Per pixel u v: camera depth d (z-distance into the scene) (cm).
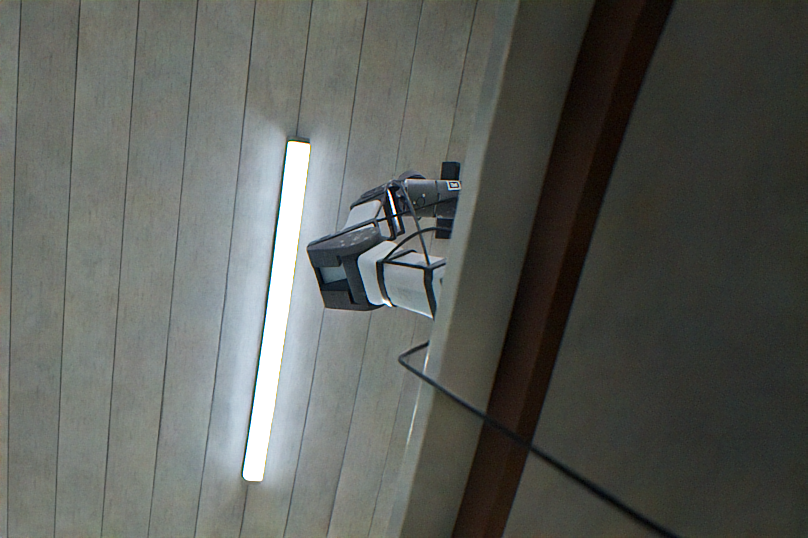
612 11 36.2
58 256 220.3
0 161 208.4
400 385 239.6
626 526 52.1
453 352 46.0
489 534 47.2
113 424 242.9
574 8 37.7
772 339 46.1
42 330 229.5
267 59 198.0
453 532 51.4
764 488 51.0
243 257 221.6
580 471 50.0
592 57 37.4
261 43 196.2
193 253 220.9
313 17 193.3
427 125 205.5
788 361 46.8
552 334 41.5
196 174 211.3
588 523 51.8
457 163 100.6
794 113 40.4
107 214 215.6
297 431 245.5
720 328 45.7
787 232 43.2
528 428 44.0
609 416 48.2
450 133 206.4
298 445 247.7
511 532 51.9
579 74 38.4
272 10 192.5
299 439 246.8
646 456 49.6
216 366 236.3
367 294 80.4
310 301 227.5
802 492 51.2
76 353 232.8
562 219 39.6
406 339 233.1
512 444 44.5
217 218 216.7
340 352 234.5
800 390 47.7
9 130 204.9
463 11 192.5
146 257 221.1
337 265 83.8
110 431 243.9
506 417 45.1
